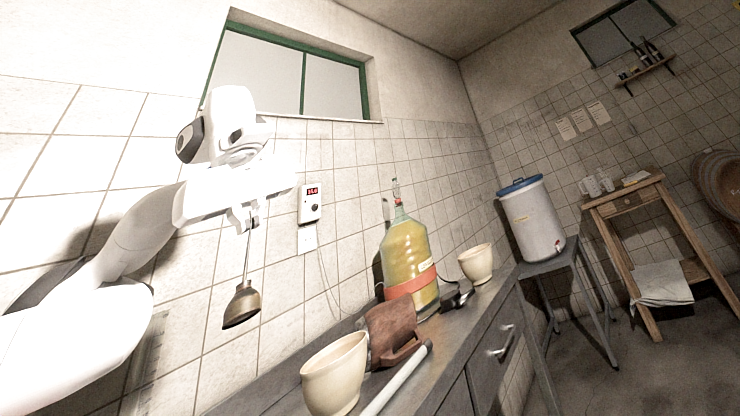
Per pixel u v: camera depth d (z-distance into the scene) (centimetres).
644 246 187.7
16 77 55.8
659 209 193.1
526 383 140.1
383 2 209.6
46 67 61.0
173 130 77.6
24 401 22.4
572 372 139.7
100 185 59.2
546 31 305.1
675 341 131.2
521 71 298.6
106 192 59.5
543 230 180.2
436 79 268.0
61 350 25.1
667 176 199.5
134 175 65.3
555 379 139.5
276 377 64.7
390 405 47.9
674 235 182.6
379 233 120.3
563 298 195.7
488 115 294.5
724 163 146.4
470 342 63.2
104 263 44.4
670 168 200.8
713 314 137.0
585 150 235.1
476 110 303.9
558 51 288.2
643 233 191.3
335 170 119.7
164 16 91.7
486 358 65.5
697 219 180.5
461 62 342.6
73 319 27.0
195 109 85.6
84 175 57.8
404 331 67.4
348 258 102.0
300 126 116.8
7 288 42.2
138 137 69.8
